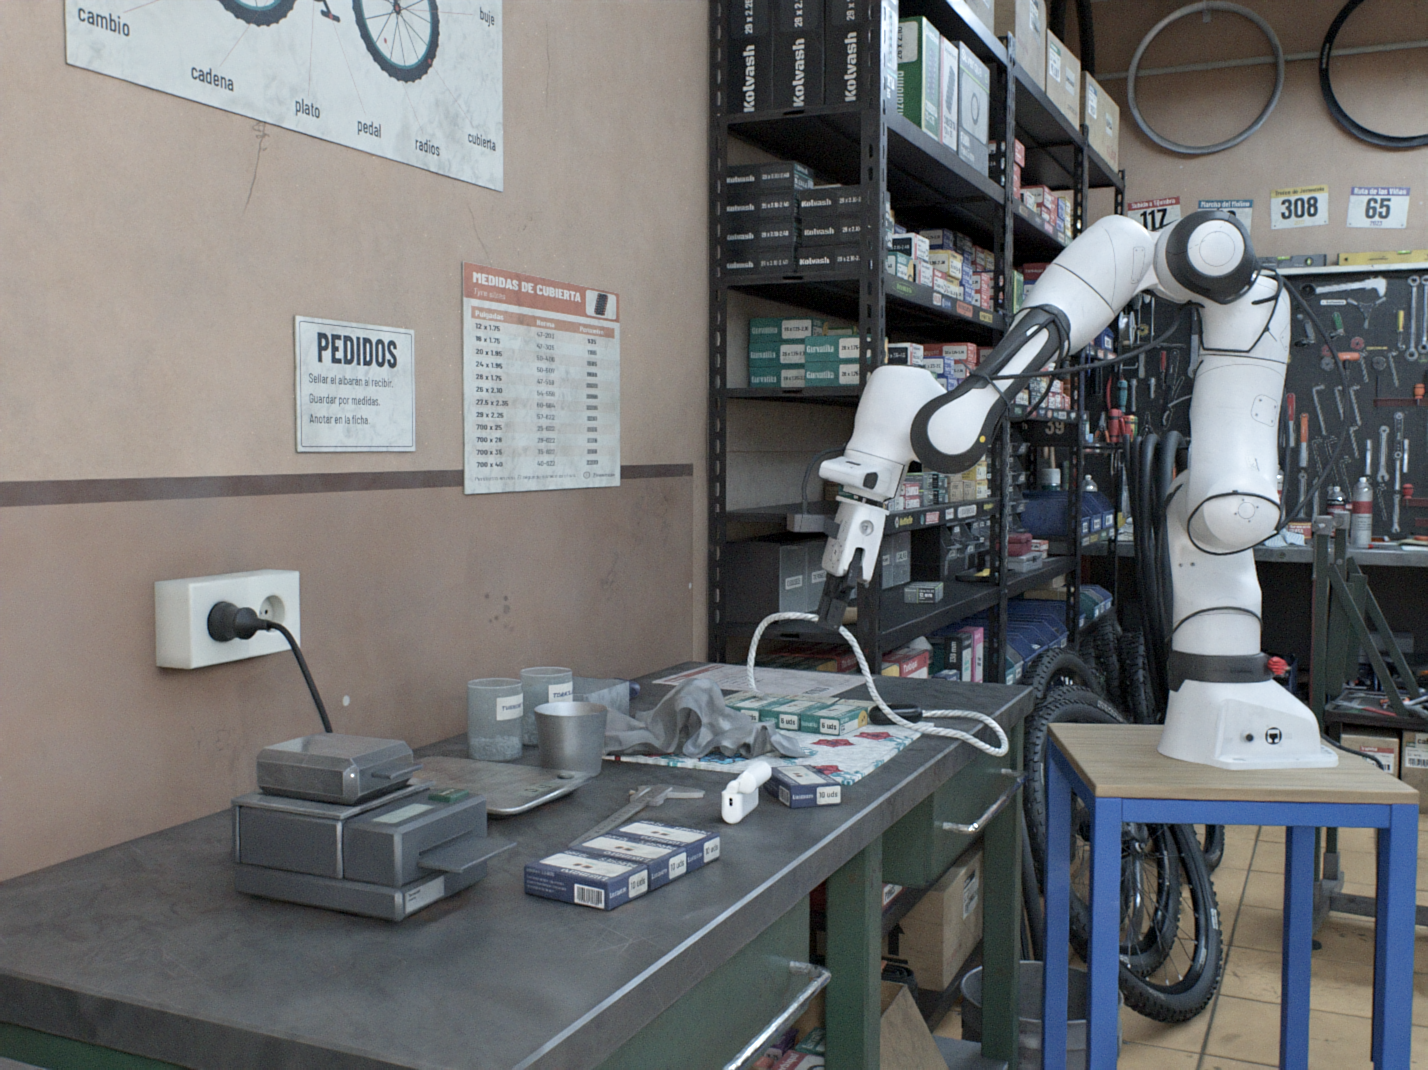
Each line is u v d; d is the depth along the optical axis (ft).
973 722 6.219
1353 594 12.031
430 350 5.730
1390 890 5.532
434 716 5.825
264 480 4.880
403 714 5.633
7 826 3.981
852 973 4.938
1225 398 5.917
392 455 5.523
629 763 5.405
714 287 8.093
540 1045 2.868
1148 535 12.524
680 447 7.871
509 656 6.331
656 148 7.505
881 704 6.041
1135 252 5.916
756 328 8.585
